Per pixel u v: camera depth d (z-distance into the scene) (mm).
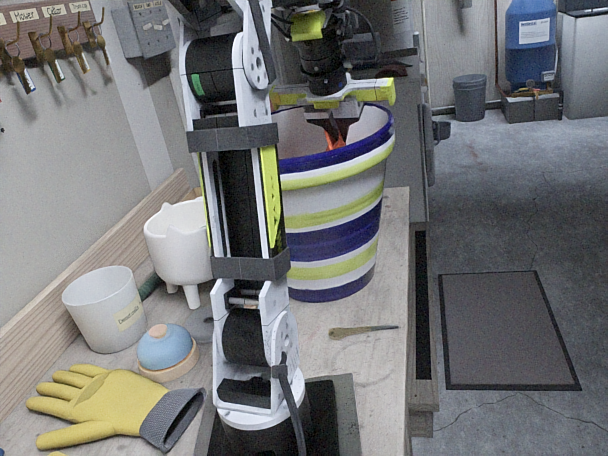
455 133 4204
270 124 445
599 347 1789
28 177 763
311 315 761
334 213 678
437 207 3028
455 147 3902
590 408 1566
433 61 4528
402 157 2410
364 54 725
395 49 3397
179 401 603
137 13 1001
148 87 1121
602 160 3215
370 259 779
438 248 2604
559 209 2743
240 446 489
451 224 2808
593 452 1429
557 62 4215
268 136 441
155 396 626
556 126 3935
